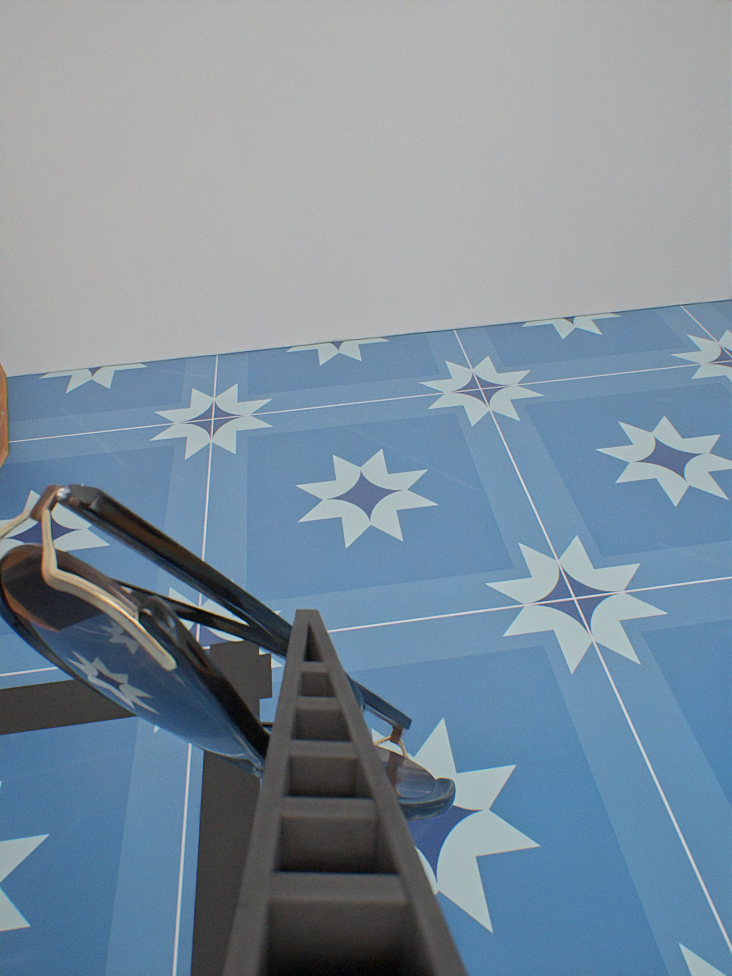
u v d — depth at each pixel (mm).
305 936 59
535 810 273
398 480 423
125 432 473
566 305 555
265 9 397
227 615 352
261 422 475
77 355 529
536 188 488
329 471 433
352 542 386
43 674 331
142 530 107
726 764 283
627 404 471
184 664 89
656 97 457
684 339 530
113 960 242
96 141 432
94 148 434
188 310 516
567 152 474
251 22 400
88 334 519
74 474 442
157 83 415
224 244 486
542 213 501
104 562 383
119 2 386
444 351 533
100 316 510
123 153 438
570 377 498
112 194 454
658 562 365
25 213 455
